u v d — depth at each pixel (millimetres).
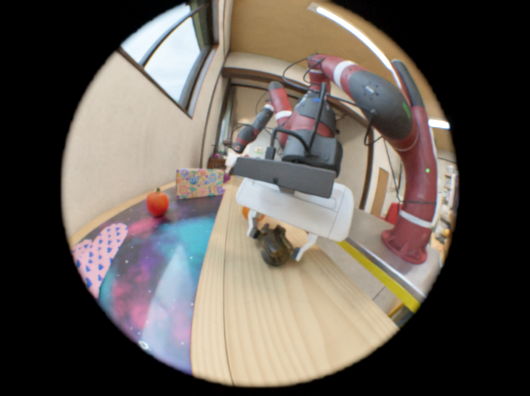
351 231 269
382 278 109
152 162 393
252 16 314
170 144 526
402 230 145
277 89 604
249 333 56
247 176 153
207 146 1369
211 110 1187
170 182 590
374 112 124
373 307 51
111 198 170
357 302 72
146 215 213
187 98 645
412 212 123
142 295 51
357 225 308
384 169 1892
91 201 85
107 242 75
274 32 577
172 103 420
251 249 196
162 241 155
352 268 967
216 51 604
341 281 118
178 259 132
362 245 197
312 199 168
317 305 87
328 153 162
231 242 207
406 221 138
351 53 518
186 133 704
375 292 506
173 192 427
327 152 163
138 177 309
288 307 90
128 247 103
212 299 90
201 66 599
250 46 868
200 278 115
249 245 207
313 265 161
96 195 106
